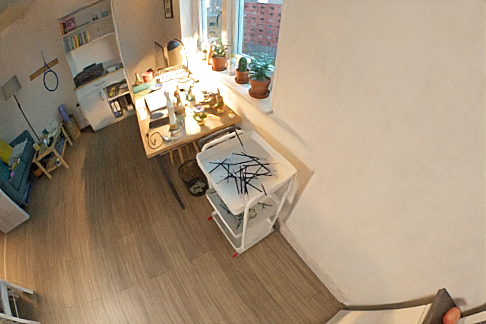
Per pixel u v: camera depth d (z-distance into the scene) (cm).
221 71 118.7
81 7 90.5
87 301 71.6
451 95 21.2
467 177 21.8
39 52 90.8
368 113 45.5
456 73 17.7
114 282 91.3
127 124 220.4
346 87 48.3
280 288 105.1
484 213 16.3
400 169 41.8
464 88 17.2
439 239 31.4
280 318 89.4
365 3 28.2
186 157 183.7
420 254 38.7
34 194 120.4
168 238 125.0
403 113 35.5
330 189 73.2
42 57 98.3
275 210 99.9
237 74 100.4
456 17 10.0
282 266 116.6
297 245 118.3
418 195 37.8
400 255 47.3
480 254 15.2
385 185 48.4
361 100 45.8
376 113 43.1
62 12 82.3
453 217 26.7
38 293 49.0
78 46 124.5
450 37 14.6
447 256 27.9
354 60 41.4
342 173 64.1
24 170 112.4
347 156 59.1
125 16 154.4
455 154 24.5
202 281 105.7
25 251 69.2
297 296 100.5
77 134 195.9
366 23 31.8
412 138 35.5
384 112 40.7
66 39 111.7
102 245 109.4
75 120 188.4
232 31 108.7
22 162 108.4
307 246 109.9
